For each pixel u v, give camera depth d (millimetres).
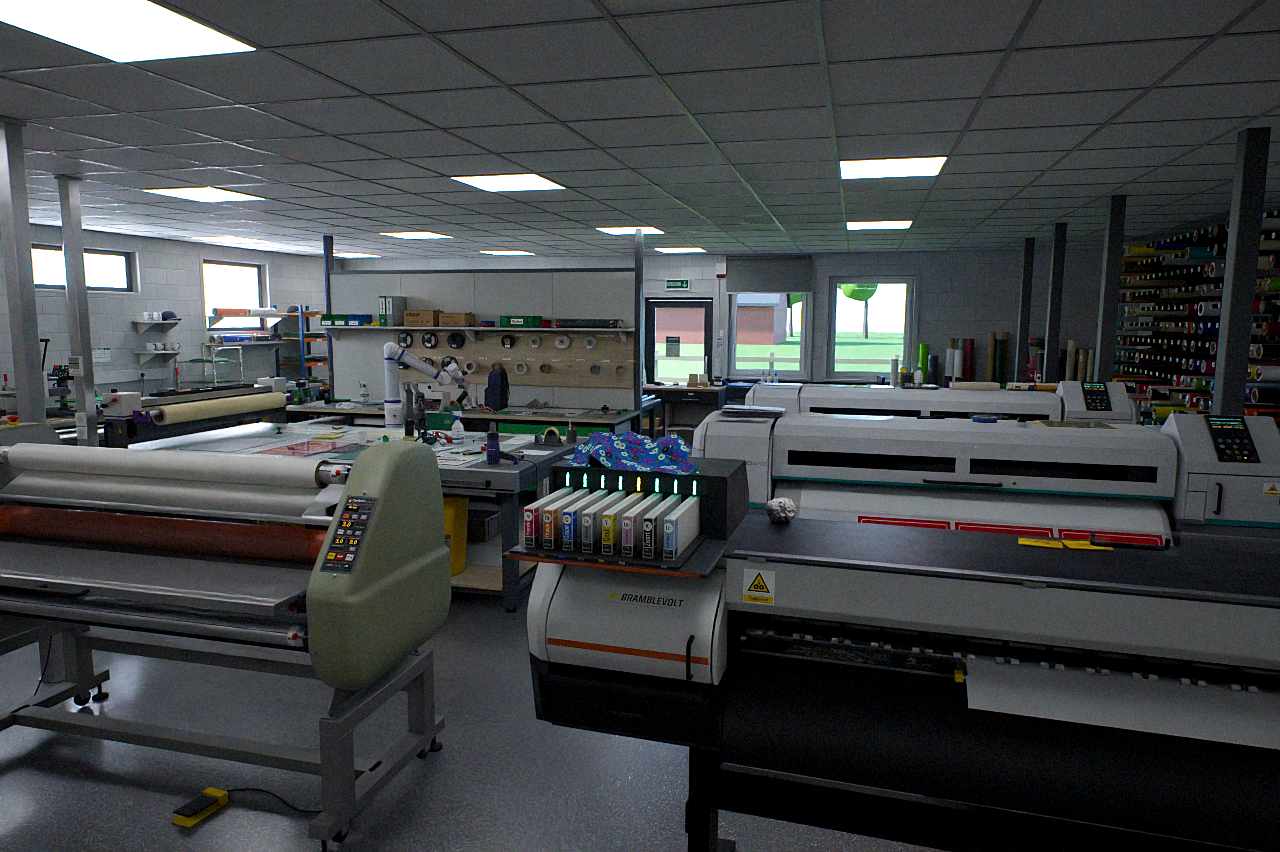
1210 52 2728
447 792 3133
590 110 3538
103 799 3075
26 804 3040
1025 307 8897
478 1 2326
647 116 3632
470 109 3529
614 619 1992
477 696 3929
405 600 2898
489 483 4834
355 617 2621
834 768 1886
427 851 2786
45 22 2491
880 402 5692
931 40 2628
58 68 2968
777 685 1996
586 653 2008
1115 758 1748
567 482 2209
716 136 4027
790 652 2104
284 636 2711
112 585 2718
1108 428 3796
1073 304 10260
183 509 2975
